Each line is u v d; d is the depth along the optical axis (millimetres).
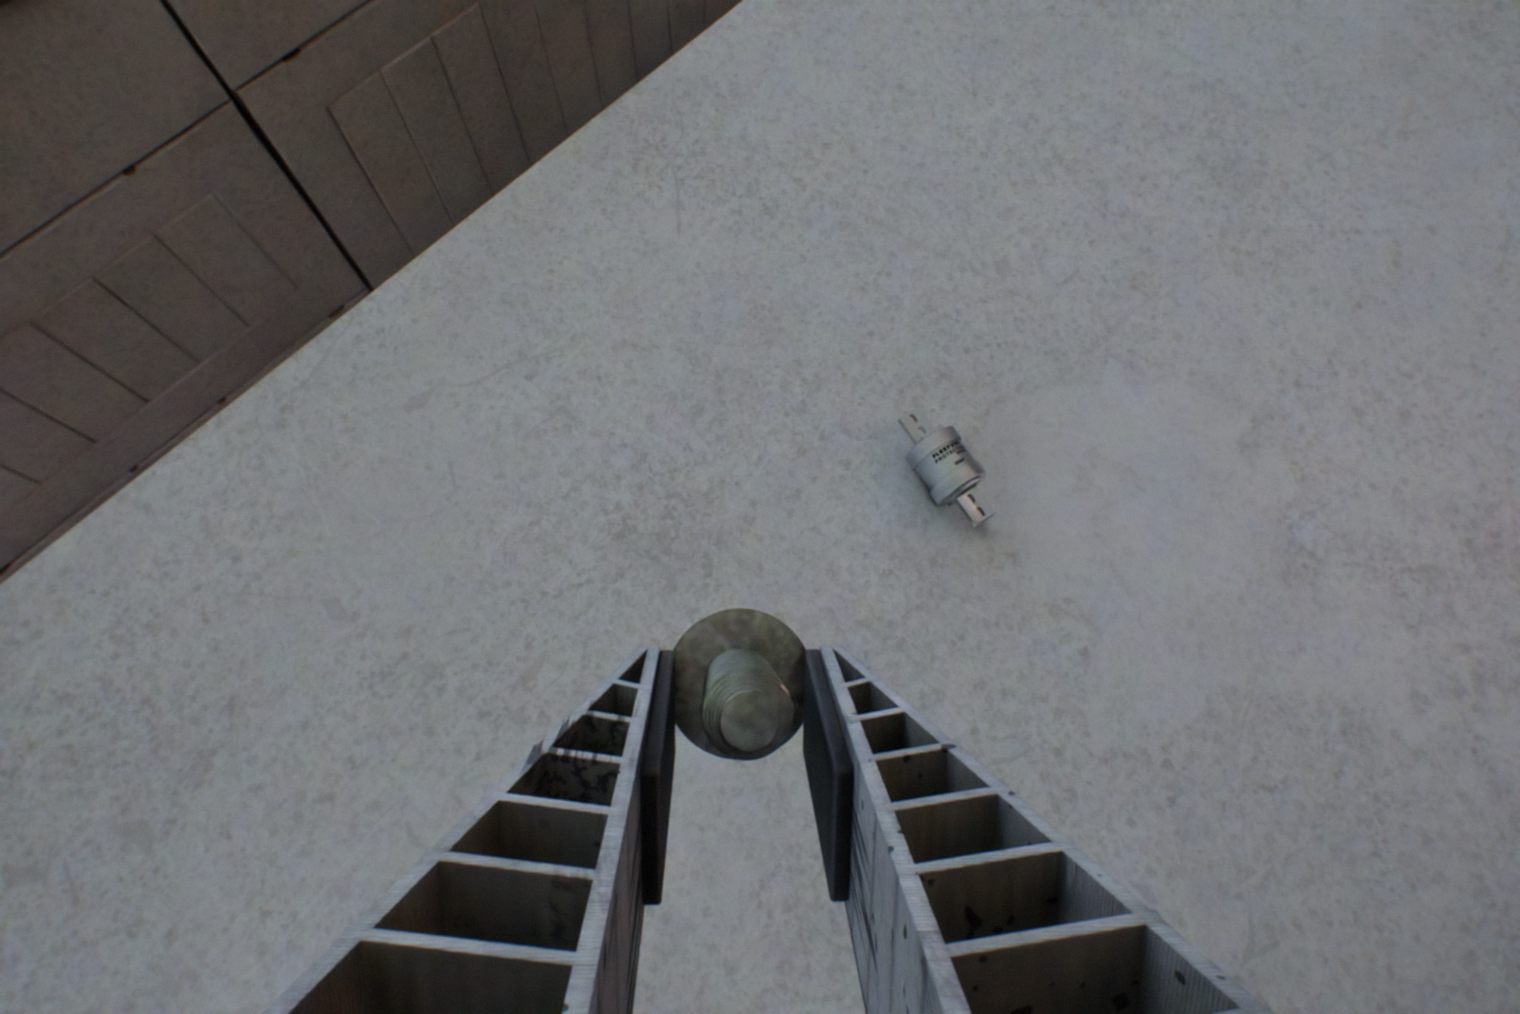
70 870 383
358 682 412
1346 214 516
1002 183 516
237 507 438
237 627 419
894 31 551
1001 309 488
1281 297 496
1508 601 442
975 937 71
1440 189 524
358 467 447
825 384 470
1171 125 533
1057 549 444
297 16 595
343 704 409
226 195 647
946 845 80
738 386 468
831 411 465
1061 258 500
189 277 671
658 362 471
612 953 66
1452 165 530
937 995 56
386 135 720
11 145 518
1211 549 446
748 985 376
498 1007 59
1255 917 391
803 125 525
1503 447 470
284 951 375
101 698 407
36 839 387
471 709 410
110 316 643
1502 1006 383
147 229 619
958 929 71
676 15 891
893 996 70
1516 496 461
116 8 511
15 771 395
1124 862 397
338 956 58
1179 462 461
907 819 78
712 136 520
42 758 397
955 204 510
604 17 816
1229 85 545
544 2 749
